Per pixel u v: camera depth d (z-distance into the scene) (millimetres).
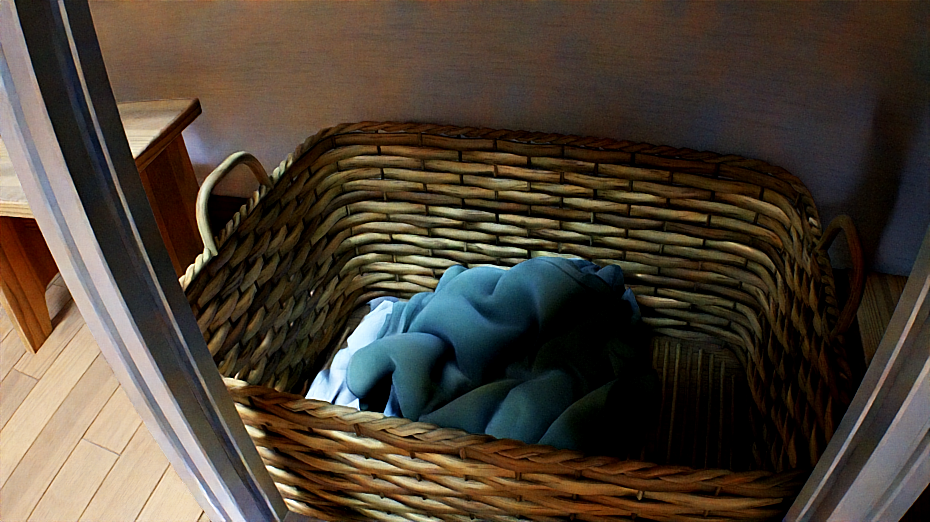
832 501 236
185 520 575
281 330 640
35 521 560
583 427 466
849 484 221
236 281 561
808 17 532
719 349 711
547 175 654
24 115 219
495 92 689
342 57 713
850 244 402
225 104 800
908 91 534
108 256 253
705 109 628
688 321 702
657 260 670
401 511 457
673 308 701
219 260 537
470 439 362
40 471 614
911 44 504
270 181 597
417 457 398
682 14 575
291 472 474
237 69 761
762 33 559
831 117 585
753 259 624
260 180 589
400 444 385
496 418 492
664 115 647
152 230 281
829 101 575
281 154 825
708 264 657
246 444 380
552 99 675
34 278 764
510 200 684
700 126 642
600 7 597
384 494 451
